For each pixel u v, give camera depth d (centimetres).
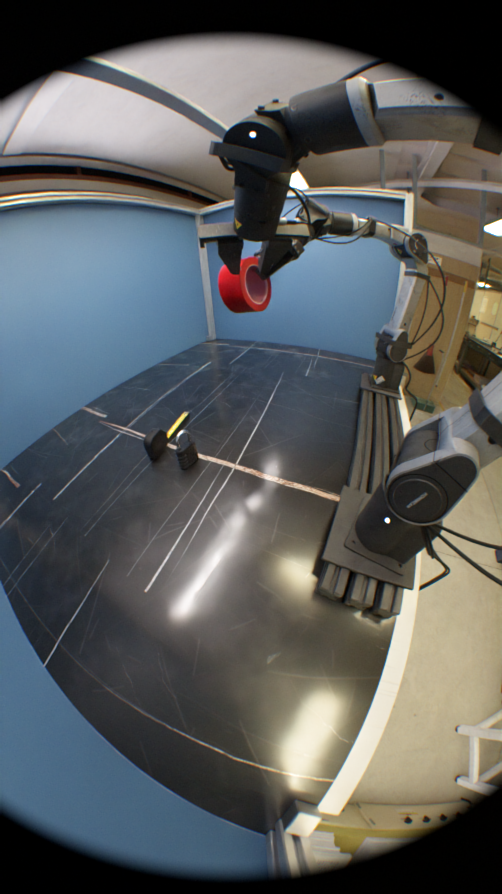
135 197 44.3
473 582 76.9
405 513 16.0
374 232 28.6
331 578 22.5
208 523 33.1
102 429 56.0
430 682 48.8
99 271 53.3
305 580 25.4
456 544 97.9
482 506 111.5
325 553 24.3
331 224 29.8
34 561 27.6
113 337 70.0
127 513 35.1
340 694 14.4
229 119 54.9
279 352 92.2
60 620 21.1
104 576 26.8
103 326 64.6
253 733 12.4
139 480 40.7
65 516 34.8
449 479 11.8
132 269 63.2
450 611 71.0
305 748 10.3
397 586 20.0
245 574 26.8
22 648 15.4
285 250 23.5
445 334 165.6
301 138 5.7
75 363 61.1
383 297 65.3
